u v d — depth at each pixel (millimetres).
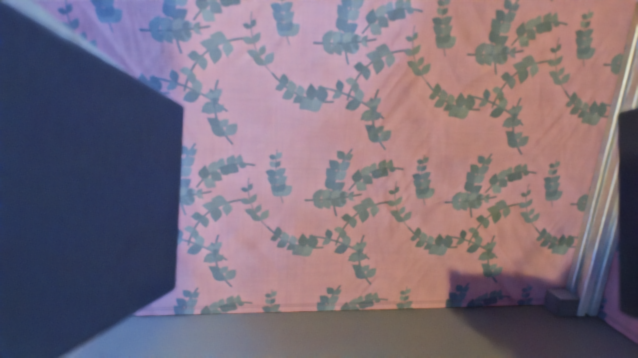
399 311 483
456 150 445
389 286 479
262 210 432
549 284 512
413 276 480
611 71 446
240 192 423
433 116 431
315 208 440
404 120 427
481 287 498
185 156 405
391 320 464
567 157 467
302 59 396
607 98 454
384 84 414
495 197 467
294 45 391
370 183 441
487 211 471
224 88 393
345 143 425
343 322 454
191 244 431
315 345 411
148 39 372
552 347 431
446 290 492
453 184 455
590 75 443
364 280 472
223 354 390
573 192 481
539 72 434
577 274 500
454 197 460
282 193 430
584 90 447
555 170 469
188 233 427
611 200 456
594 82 446
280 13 382
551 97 444
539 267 503
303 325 444
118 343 396
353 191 441
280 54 392
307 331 434
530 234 488
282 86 400
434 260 479
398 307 489
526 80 434
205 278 443
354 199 443
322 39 394
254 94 398
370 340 425
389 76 412
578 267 498
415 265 477
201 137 402
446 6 402
